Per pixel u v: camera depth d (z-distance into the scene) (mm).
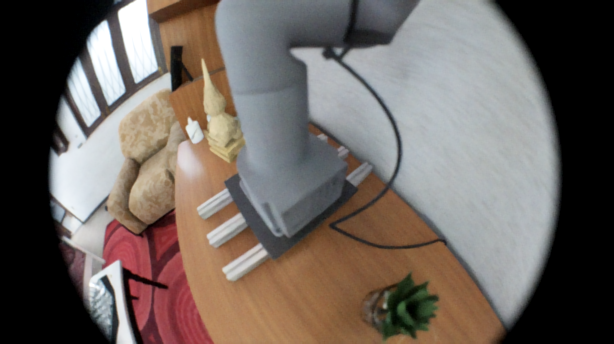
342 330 135
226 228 225
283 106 128
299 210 173
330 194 210
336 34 92
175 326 395
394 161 289
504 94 52
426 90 164
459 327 75
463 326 71
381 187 292
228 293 169
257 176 184
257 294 173
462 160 154
